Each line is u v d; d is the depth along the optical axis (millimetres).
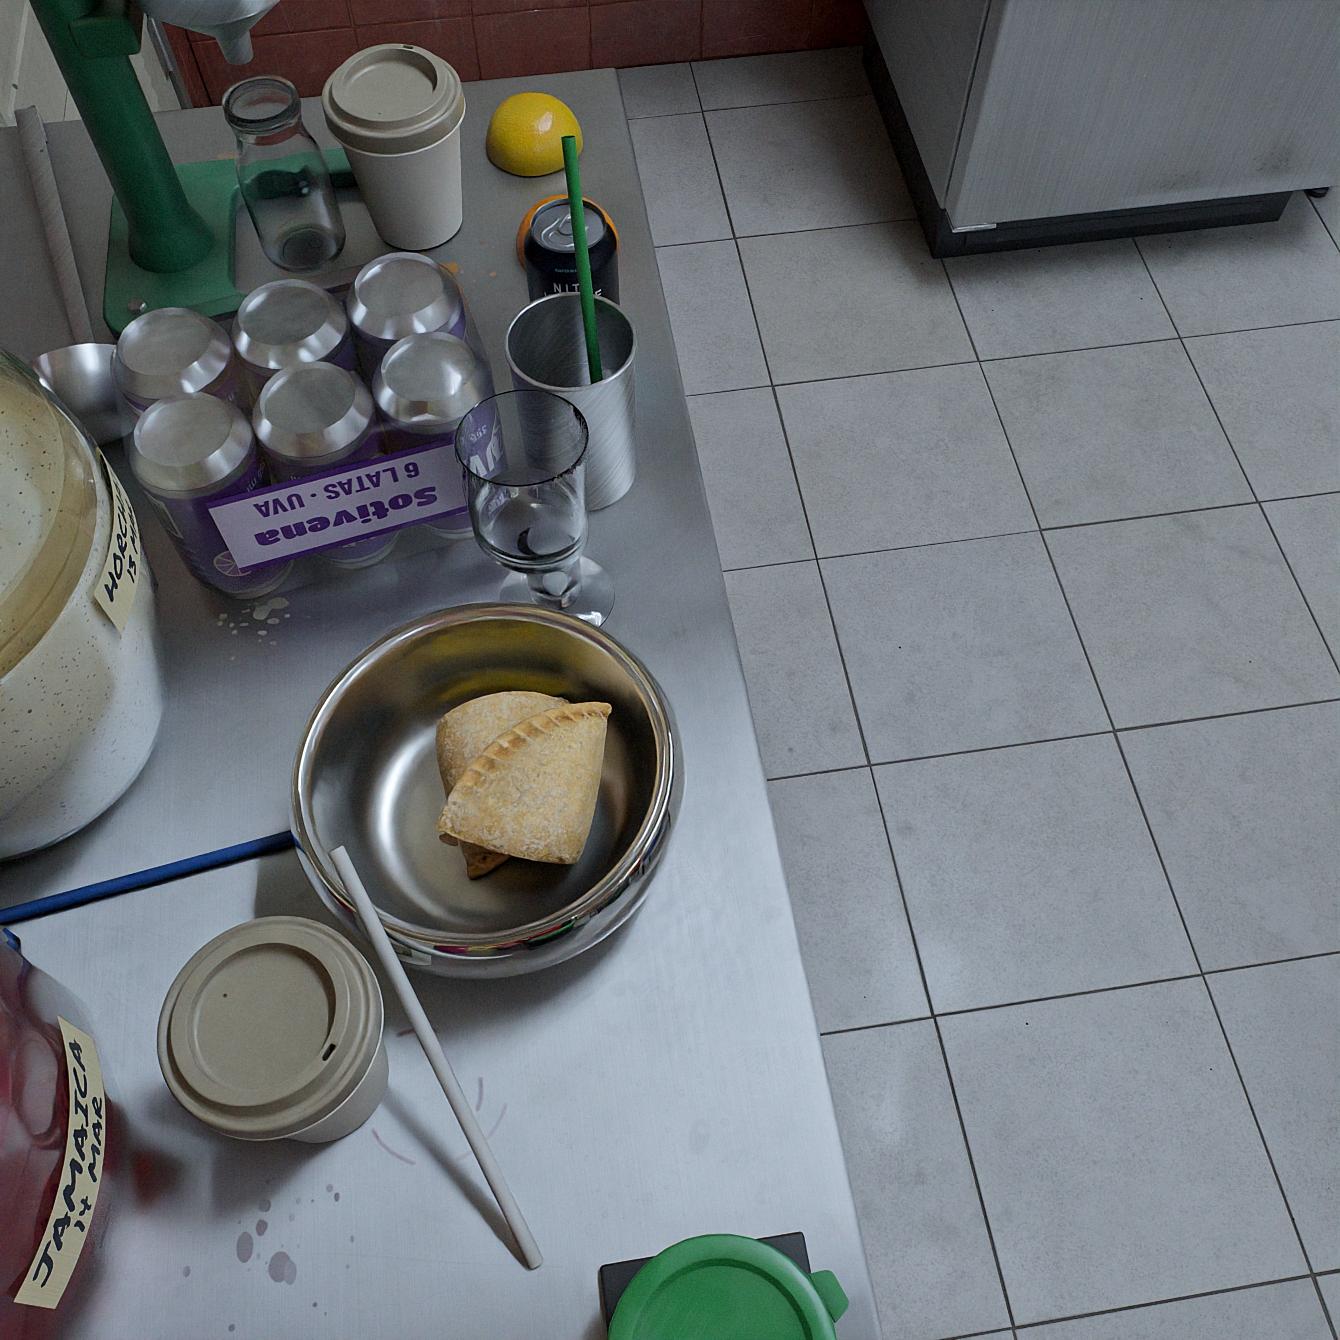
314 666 749
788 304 2065
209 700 738
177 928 671
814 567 1812
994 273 2101
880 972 1525
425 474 721
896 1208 1396
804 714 1696
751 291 2079
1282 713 1698
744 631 1760
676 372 863
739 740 726
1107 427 1939
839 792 1640
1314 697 1710
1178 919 1557
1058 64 1725
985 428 1938
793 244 2133
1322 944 1542
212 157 968
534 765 638
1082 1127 1438
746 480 1889
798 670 1729
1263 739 1679
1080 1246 1377
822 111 2301
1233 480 1890
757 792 710
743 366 1999
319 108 997
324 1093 527
